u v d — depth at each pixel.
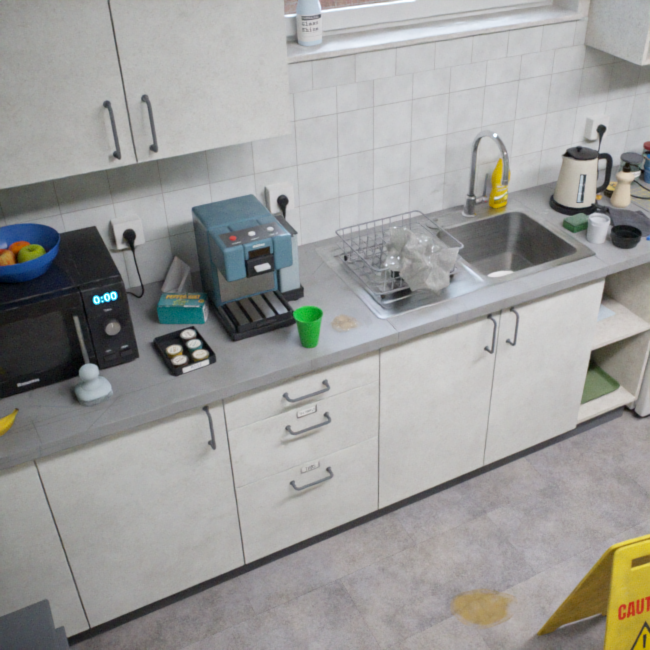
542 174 3.144
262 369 2.180
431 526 2.883
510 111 2.903
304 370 2.227
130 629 2.532
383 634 2.521
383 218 2.683
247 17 1.948
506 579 2.695
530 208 2.997
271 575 2.704
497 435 2.907
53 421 2.002
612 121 3.182
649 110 3.253
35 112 1.824
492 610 2.594
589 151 2.887
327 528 2.703
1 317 1.945
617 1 2.717
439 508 2.954
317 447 2.473
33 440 1.945
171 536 2.363
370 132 2.658
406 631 2.530
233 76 2.007
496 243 3.009
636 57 2.708
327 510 2.654
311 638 2.508
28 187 2.210
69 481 2.079
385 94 2.612
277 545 2.621
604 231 2.746
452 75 2.701
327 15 2.510
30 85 1.790
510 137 2.966
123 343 2.149
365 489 2.695
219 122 2.052
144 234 2.451
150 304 2.444
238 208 2.306
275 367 2.188
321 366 2.250
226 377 2.151
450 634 2.522
